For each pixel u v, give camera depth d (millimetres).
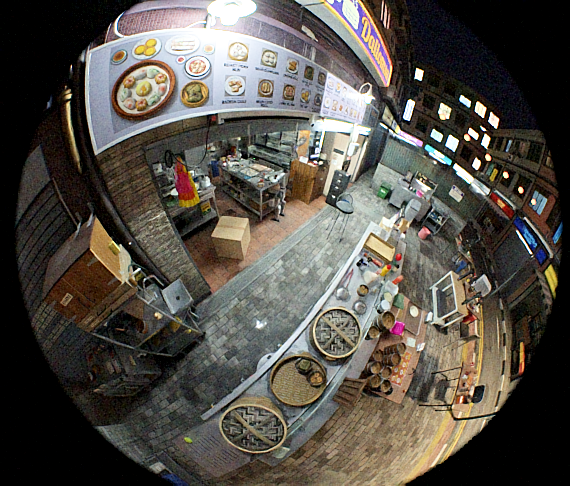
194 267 1582
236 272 2438
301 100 1251
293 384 842
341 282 1587
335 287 1538
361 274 1681
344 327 1113
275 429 456
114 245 545
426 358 1417
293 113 1327
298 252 2895
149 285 1083
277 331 1871
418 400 871
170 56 283
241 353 1582
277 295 2262
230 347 1610
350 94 1777
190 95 568
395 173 4536
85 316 259
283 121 1379
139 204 775
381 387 743
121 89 212
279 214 3580
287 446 402
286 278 2487
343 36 844
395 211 4584
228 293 2172
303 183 3753
